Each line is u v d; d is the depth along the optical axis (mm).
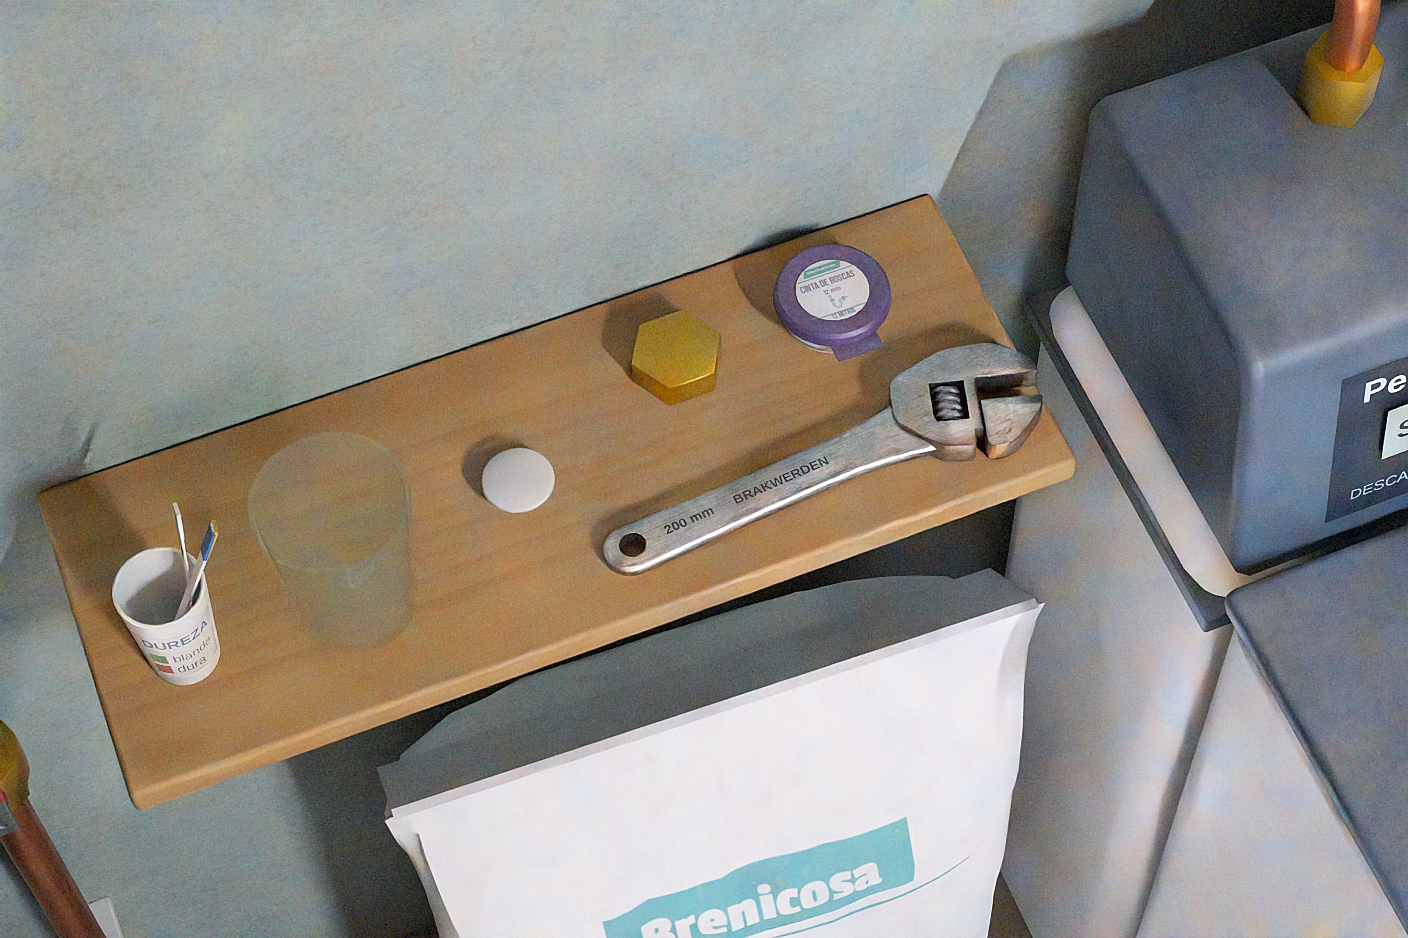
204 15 988
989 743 1354
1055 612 1403
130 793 1111
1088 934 1559
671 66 1115
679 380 1191
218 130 1042
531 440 1195
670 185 1182
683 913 1339
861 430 1181
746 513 1163
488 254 1173
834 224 1255
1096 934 1548
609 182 1164
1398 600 1149
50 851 1354
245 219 1091
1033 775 1554
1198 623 1194
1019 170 1277
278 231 1106
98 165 1032
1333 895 1147
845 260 1218
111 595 1159
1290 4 1249
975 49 1185
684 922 1342
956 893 1431
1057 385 1276
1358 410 1119
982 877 1444
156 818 1478
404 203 1122
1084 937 1568
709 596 1157
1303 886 1180
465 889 1300
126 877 1522
